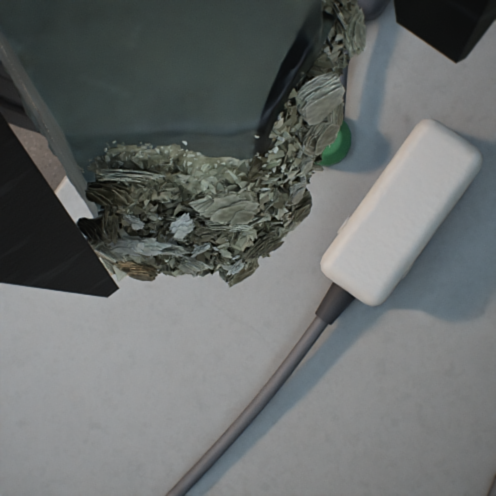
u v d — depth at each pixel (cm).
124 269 10.5
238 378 33.3
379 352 32.7
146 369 33.7
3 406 34.3
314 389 33.0
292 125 8.2
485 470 32.2
